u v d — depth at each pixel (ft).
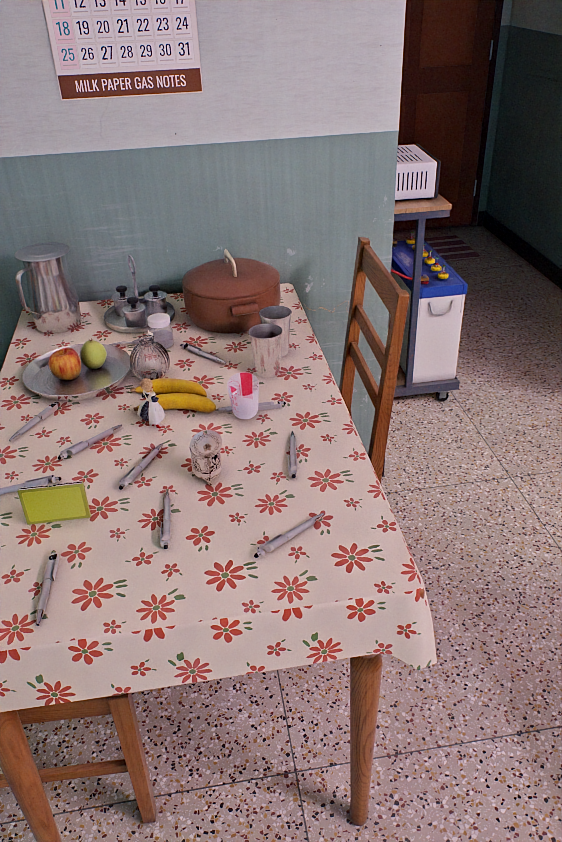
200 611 3.414
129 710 4.351
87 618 3.400
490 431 8.952
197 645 3.412
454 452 8.607
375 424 5.650
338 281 6.872
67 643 3.291
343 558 3.679
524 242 13.612
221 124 5.938
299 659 3.558
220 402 4.989
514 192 13.870
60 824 5.073
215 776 5.326
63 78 5.565
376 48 5.814
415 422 9.173
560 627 6.375
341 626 3.503
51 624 3.377
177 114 5.843
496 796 5.140
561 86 11.834
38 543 3.847
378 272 5.595
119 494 4.173
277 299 5.943
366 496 4.087
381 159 6.305
